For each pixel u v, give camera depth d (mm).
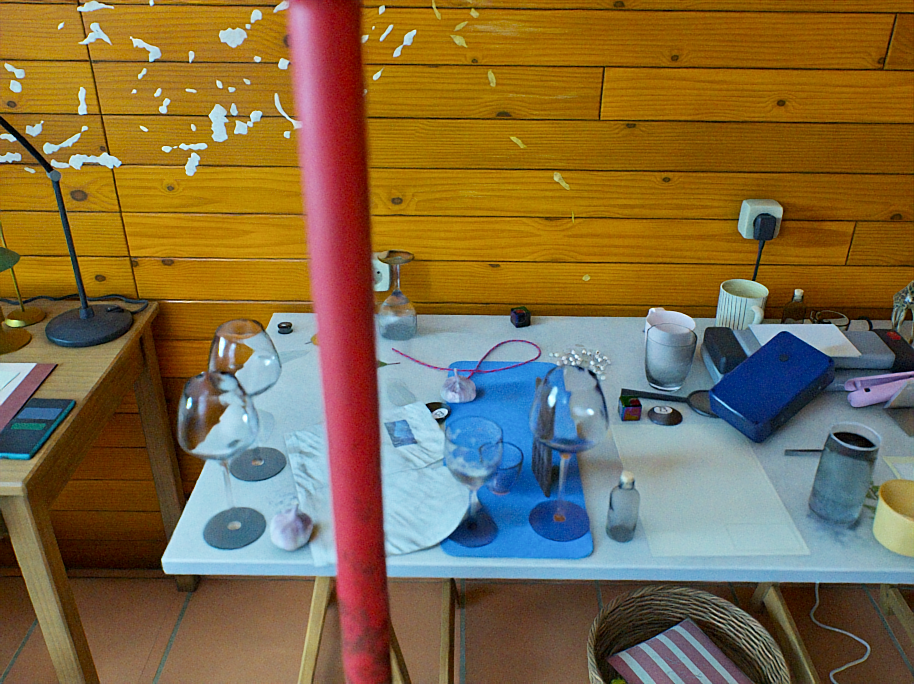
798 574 1052
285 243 1610
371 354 653
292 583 2004
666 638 1781
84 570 2035
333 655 1818
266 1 1394
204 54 1437
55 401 1310
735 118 1483
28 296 1672
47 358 1448
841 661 1816
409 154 1521
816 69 1445
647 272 1634
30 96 1475
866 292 1651
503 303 1675
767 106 1472
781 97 1465
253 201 1569
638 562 1055
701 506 1150
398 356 1511
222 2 1396
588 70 1445
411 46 1428
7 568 2039
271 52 1435
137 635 1861
